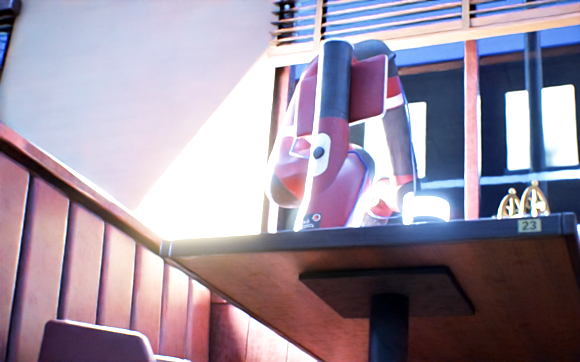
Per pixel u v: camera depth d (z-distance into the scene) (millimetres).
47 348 1780
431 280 1578
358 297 1716
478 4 2911
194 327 2684
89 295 2171
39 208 2034
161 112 3252
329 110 2004
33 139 3439
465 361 2234
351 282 1628
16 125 3505
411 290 1645
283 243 1530
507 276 1574
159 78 3322
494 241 1403
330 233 1504
